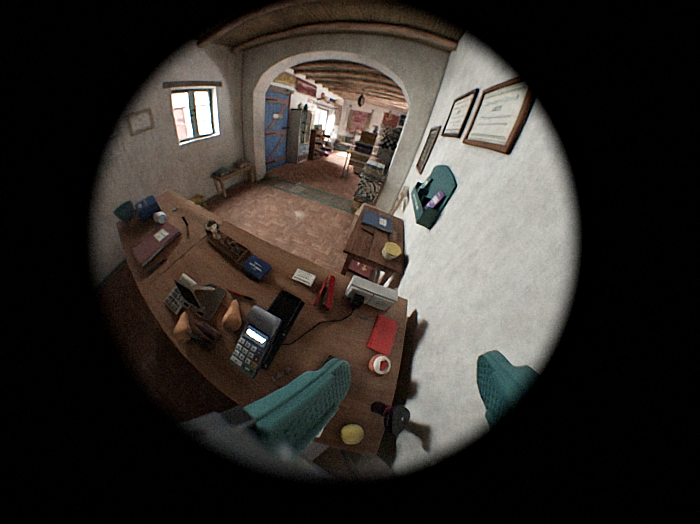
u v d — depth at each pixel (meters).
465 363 0.219
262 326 0.319
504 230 0.260
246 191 2.766
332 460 0.409
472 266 0.356
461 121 0.566
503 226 0.266
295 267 0.640
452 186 0.602
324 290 0.585
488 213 0.338
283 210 2.462
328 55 1.291
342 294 0.584
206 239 0.641
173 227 0.609
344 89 3.775
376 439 0.207
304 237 2.079
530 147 0.165
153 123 0.850
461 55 0.480
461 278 0.390
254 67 1.469
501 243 0.262
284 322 0.456
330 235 2.202
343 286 0.613
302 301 0.530
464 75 0.496
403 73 1.131
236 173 2.520
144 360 0.496
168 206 0.762
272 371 0.336
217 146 2.065
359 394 0.320
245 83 1.700
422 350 0.406
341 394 0.064
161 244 0.510
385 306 0.518
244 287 0.520
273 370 0.339
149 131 0.861
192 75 0.907
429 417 0.193
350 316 0.520
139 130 0.721
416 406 0.257
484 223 0.349
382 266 0.957
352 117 6.319
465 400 0.151
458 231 0.492
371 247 1.051
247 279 0.548
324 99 4.091
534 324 0.109
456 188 0.581
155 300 0.349
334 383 0.063
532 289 0.140
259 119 2.316
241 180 3.050
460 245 0.454
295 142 3.982
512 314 0.167
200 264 0.535
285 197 2.787
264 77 1.647
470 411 0.121
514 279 0.194
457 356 0.256
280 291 0.541
